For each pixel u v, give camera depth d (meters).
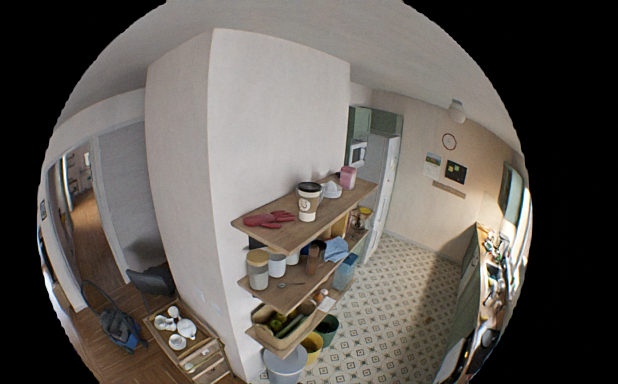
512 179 1.455
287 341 1.215
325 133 1.345
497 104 0.473
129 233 2.596
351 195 1.274
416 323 2.335
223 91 0.729
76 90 0.430
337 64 1.192
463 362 0.945
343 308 2.667
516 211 1.498
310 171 1.354
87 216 4.228
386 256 3.559
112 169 2.130
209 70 0.643
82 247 3.172
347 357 2.045
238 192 0.977
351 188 1.352
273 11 0.436
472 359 0.842
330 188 1.233
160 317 1.478
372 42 0.651
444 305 2.508
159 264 3.141
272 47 0.791
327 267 1.277
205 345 1.366
